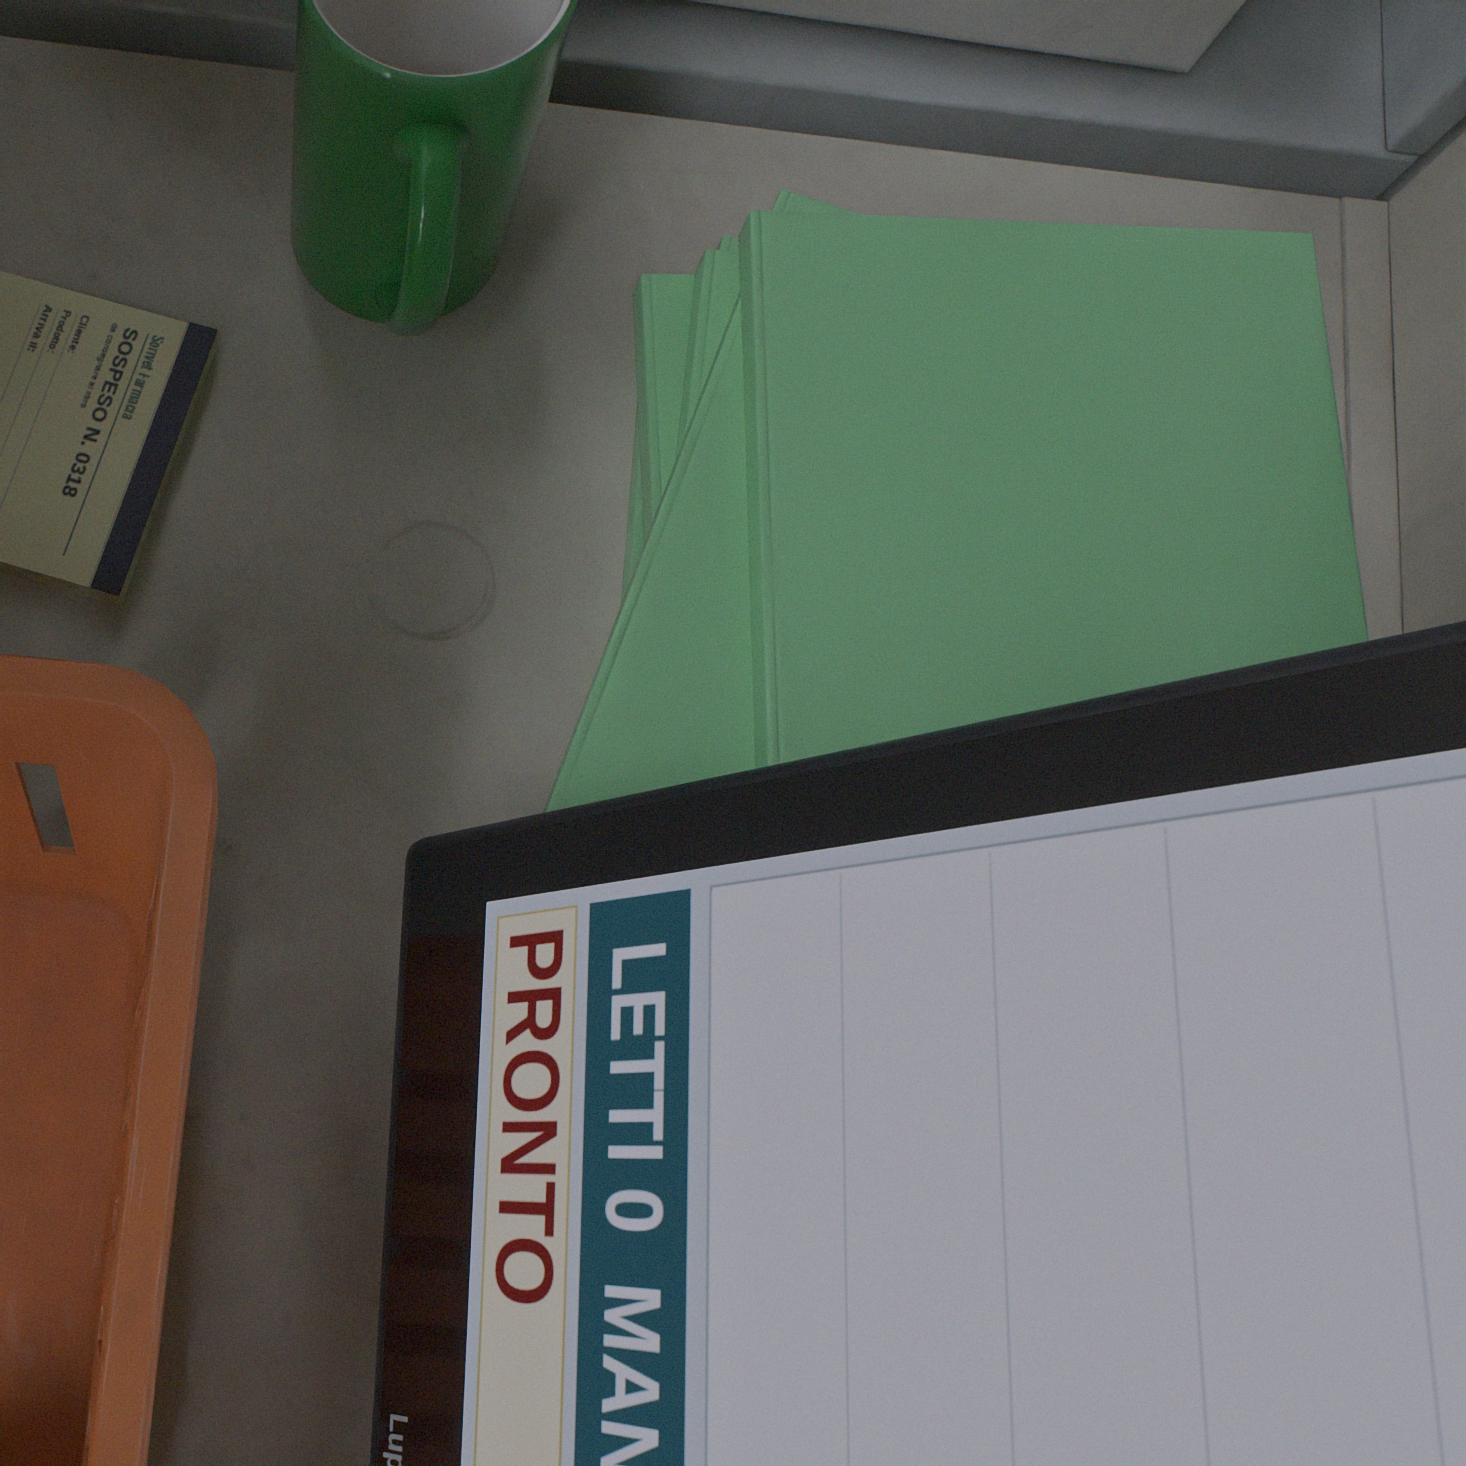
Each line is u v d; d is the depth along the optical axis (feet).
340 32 1.288
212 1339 1.200
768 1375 0.831
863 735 1.127
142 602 1.357
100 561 1.339
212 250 1.446
